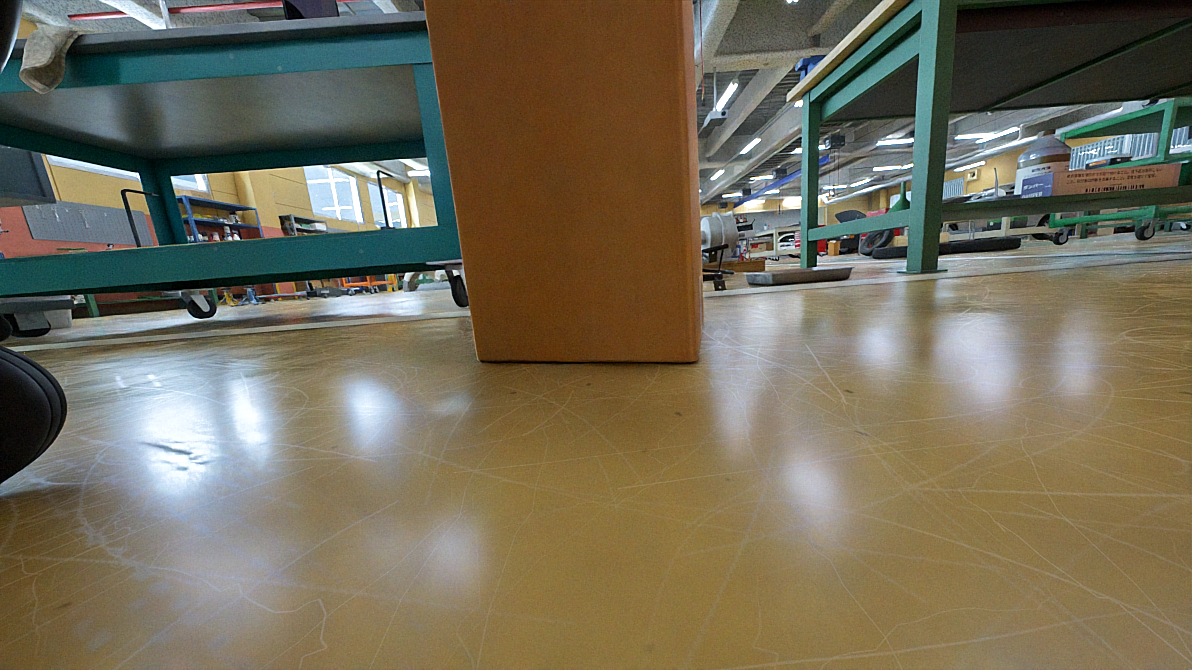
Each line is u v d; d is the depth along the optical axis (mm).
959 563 81
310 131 1298
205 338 718
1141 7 915
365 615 79
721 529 96
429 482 131
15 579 98
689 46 283
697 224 332
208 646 75
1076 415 142
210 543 107
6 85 825
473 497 119
